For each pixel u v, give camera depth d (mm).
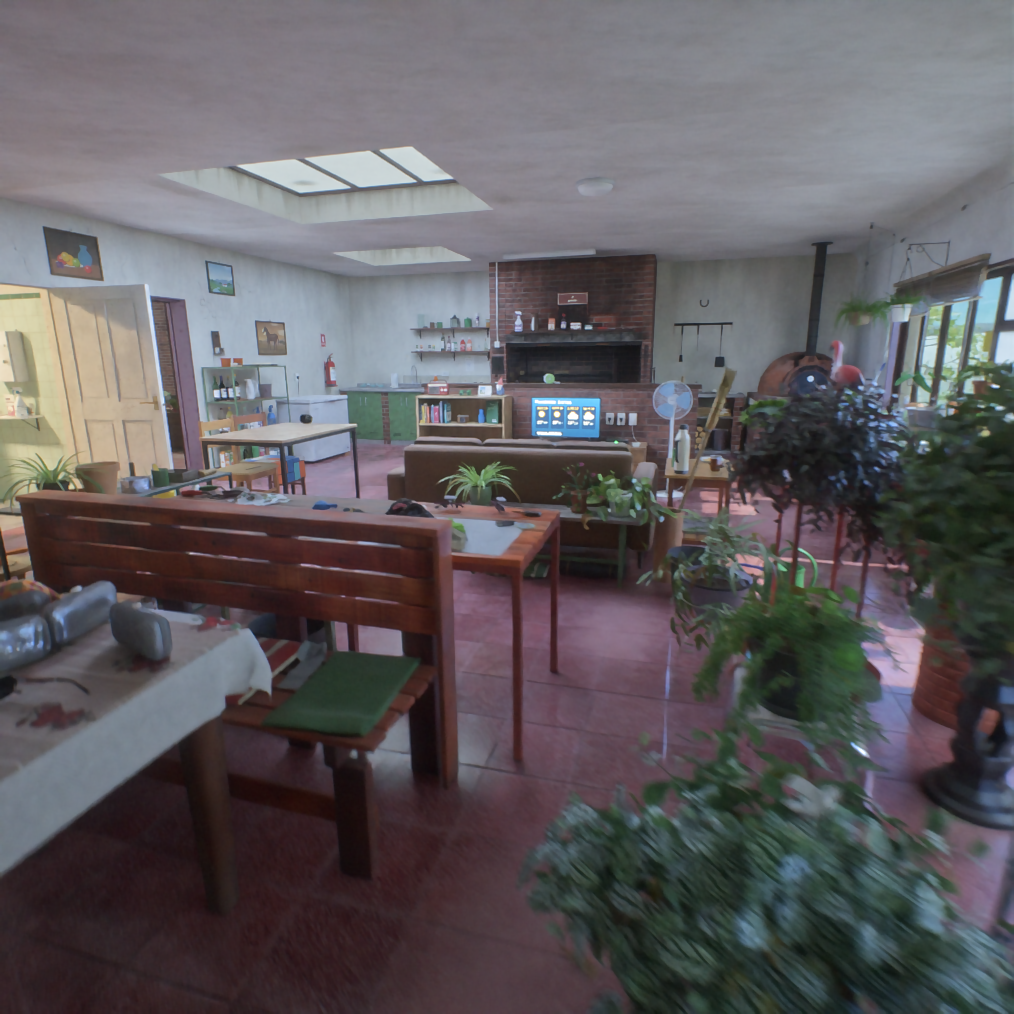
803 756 2171
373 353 10312
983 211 4715
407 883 1662
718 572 2803
